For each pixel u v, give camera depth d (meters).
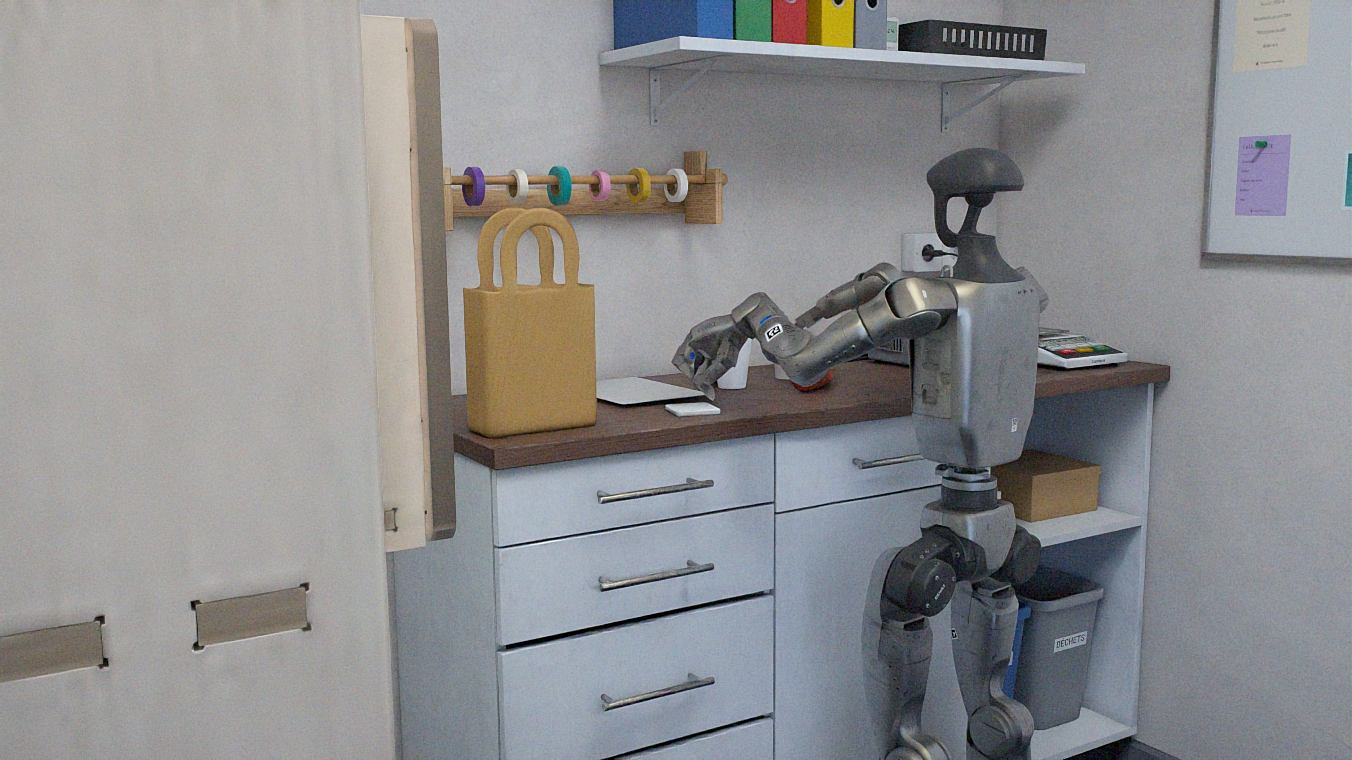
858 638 2.201
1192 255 2.479
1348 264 2.197
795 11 2.198
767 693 2.108
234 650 0.525
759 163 2.548
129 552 0.499
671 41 2.105
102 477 0.490
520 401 1.862
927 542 1.925
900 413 2.167
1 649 0.480
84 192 0.474
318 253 0.522
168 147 0.487
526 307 1.846
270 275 0.513
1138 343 2.608
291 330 0.520
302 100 0.511
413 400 0.584
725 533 2.020
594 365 1.920
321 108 0.515
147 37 0.478
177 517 0.507
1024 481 2.570
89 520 0.490
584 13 2.301
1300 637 2.353
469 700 1.962
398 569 2.212
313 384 0.528
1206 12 2.406
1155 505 2.607
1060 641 2.632
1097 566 2.716
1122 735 2.663
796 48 2.209
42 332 0.473
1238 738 2.486
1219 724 2.521
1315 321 2.272
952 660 2.333
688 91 2.438
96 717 0.501
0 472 0.472
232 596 0.522
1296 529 2.340
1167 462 2.572
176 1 0.482
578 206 2.327
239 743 0.531
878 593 1.923
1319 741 2.338
